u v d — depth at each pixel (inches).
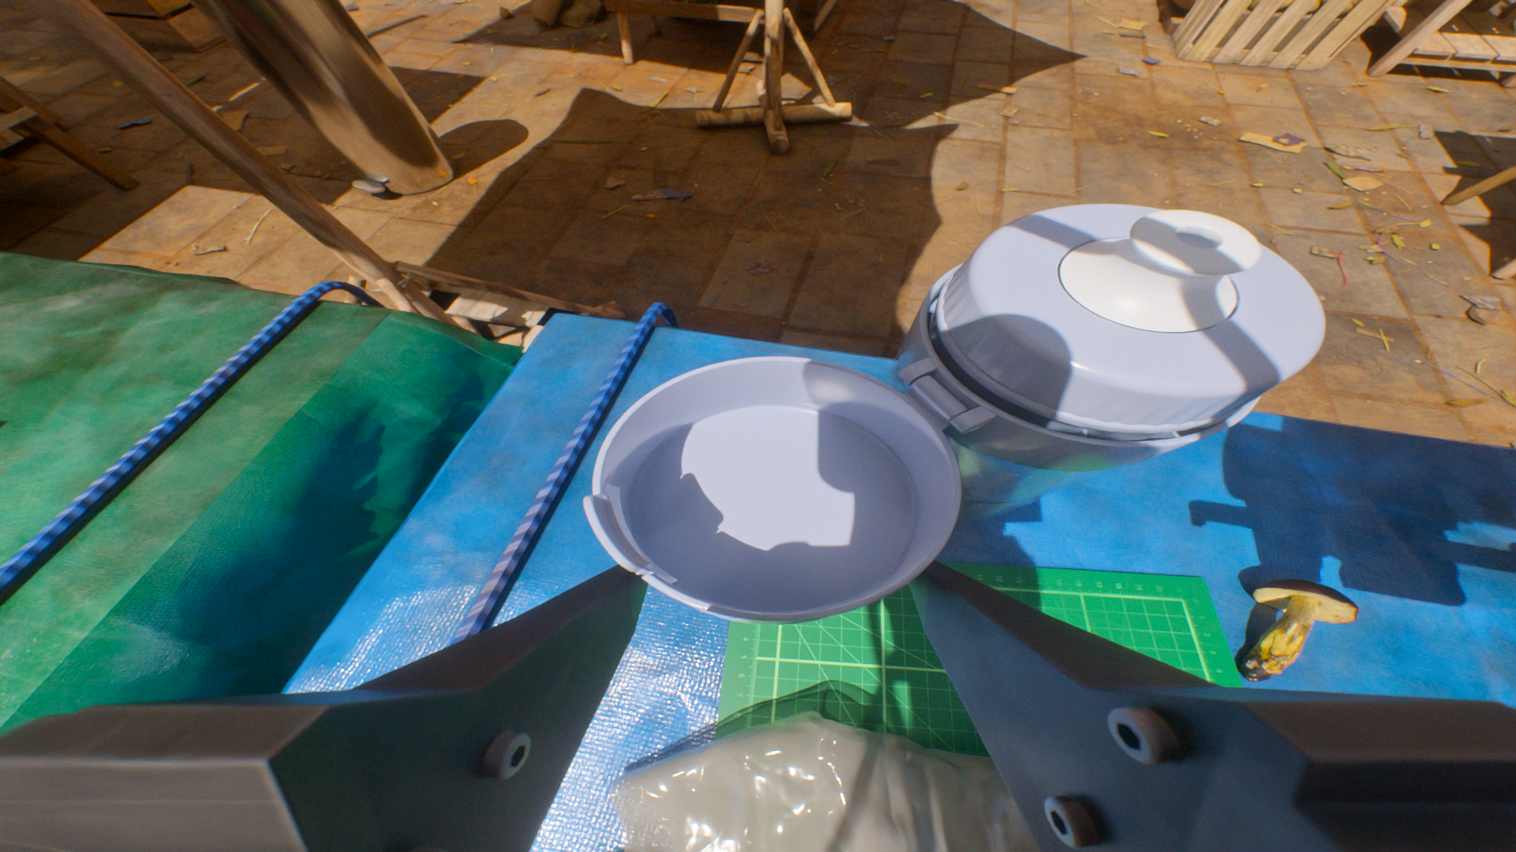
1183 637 9.74
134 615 11.81
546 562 10.65
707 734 9.00
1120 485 11.53
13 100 56.06
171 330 16.06
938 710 9.10
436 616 10.07
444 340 17.59
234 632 13.50
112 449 13.79
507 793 2.67
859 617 9.95
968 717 9.04
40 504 12.94
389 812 1.97
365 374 15.70
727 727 8.97
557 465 11.37
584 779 8.67
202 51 87.48
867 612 10.00
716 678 9.47
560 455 11.66
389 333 16.34
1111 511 11.20
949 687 9.30
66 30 20.61
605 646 3.71
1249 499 11.33
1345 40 79.06
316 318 16.36
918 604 4.35
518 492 11.50
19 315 16.43
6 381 15.03
